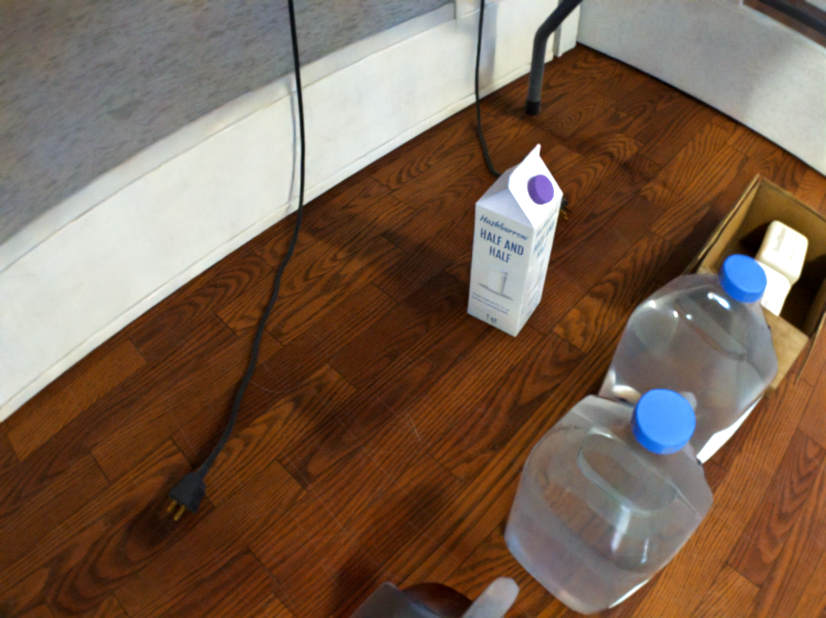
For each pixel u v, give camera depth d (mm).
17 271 605
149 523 603
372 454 658
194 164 730
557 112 1083
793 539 558
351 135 919
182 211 757
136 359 745
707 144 1027
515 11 1037
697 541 573
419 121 1023
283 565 578
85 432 675
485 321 769
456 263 837
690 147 1019
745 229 835
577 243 858
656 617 525
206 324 779
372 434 674
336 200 929
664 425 388
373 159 985
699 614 521
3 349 638
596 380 710
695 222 887
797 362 712
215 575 569
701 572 550
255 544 592
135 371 733
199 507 617
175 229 765
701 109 1110
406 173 967
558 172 965
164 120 672
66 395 709
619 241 860
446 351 744
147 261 756
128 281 749
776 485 604
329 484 636
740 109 1053
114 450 660
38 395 708
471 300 758
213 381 722
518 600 549
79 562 568
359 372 727
